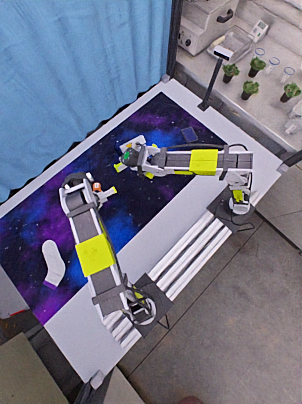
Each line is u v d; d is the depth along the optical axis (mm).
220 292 1535
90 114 932
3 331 1445
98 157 983
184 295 1529
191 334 1446
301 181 1049
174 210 898
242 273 1579
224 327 1459
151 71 1039
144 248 845
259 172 959
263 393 1331
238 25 1198
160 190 928
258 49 1131
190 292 1536
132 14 723
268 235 1675
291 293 1532
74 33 624
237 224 811
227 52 760
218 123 1050
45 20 536
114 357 721
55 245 846
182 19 1022
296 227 1353
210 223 870
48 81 657
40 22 535
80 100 831
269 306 1503
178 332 1450
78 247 384
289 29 1068
